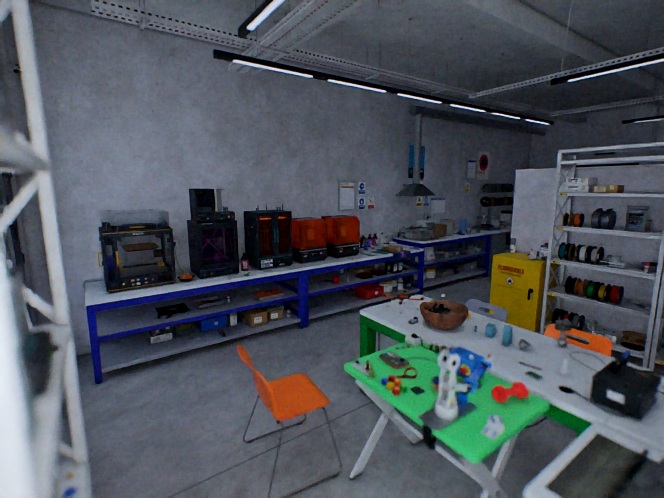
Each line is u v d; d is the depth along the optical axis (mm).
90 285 3627
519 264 4345
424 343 2405
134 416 2793
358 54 4535
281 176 4890
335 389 3144
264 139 4678
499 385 1772
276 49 3256
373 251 5410
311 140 5088
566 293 4086
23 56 1086
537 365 2074
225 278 3876
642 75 5245
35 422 709
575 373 1987
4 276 797
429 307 2796
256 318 4181
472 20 3145
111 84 3652
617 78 4912
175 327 4004
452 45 4261
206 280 3797
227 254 4326
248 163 4595
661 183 3560
